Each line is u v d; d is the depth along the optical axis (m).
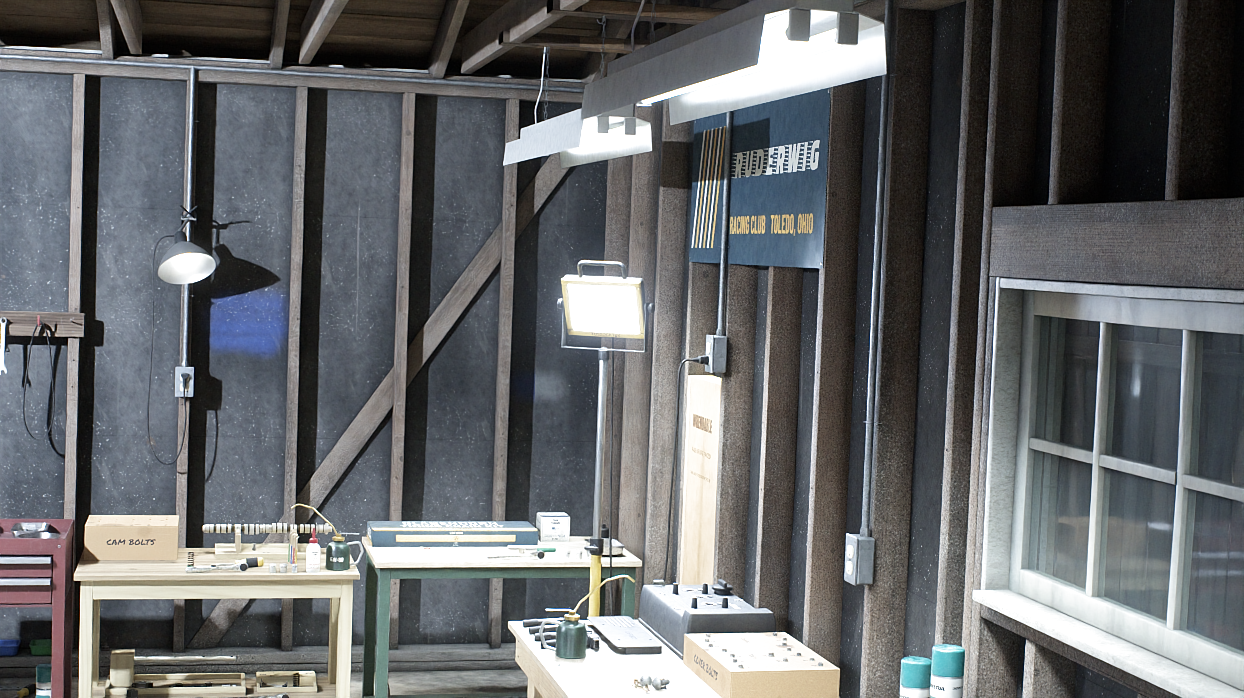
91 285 6.485
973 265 3.604
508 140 6.737
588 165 6.905
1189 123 2.797
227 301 6.607
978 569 3.476
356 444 6.731
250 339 6.635
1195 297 2.735
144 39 6.529
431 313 6.791
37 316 6.344
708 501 5.327
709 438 5.334
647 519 6.028
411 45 6.675
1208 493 2.785
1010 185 3.467
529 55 6.807
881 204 3.989
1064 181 3.194
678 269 5.977
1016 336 3.423
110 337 6.514
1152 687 2.834
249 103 6.583
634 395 6.386
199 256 6.374
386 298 6.747
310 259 6.669
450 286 6.803
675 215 5.963
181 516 6.528
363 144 6.692
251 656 6.577
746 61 2.583
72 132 6.356
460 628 6.894
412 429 6.803
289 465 6.612
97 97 6.451
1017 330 3.423
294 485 6.621
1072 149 3.194
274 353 6.659
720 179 5.276
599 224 6.930
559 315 6.913
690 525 5.513
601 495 5.217
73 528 5.899
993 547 3.438
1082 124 3.196
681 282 5.982
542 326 6.900
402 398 6.696
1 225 6.396
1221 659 2.722
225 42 6.583
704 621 4.456
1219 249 2.679
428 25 6.511
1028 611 3.239
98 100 6.452
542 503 6.941
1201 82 2.798
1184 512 2.859
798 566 4.772
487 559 5.790
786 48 2.790
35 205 6.421
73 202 6.369
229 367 6.623
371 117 6.692
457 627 6.891
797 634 4.769
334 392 6.723
